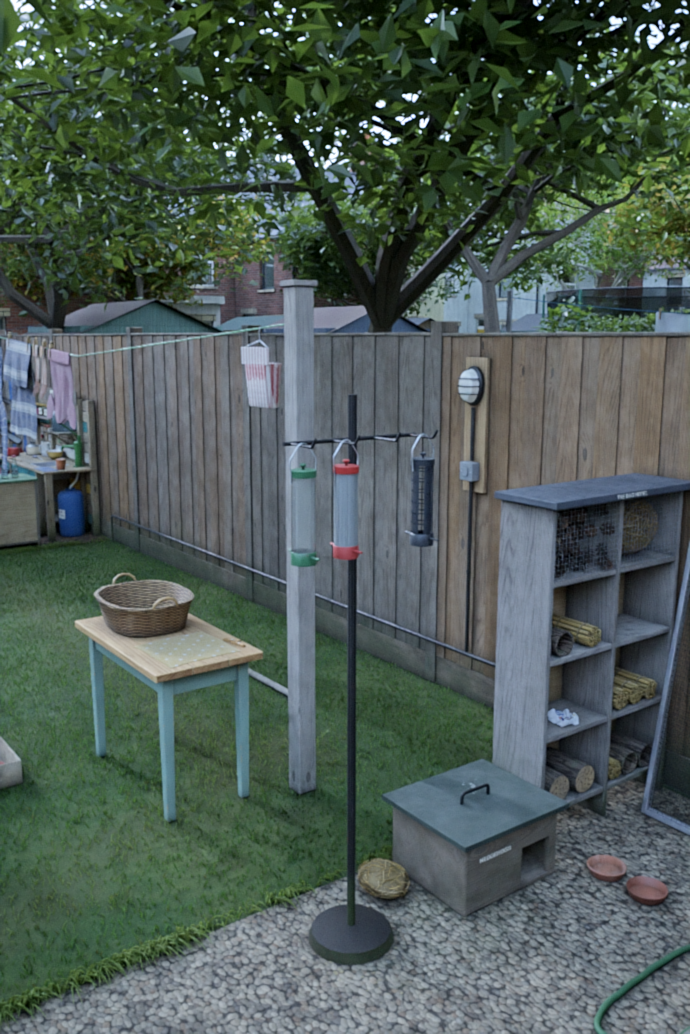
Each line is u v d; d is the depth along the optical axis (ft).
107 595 12.922
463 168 14.180
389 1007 8.229
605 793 11.465
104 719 13.046
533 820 9.793
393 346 15.867
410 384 15.617
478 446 14.367
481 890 9.598
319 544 18.424
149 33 16.787
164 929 9.294
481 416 14.242
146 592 13.245
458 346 14.610
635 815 11.547
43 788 12.178
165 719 11.078
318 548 18.469
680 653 11.909
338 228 21.901
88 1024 8.019
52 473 26.642
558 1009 8.208
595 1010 8.196
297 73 16.090
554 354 13.064
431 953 8.951
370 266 79.427
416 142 12.309
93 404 27.072
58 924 9.397
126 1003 8.272
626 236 77.921
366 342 16.458
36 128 22.586
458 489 14.975
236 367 20.261
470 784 10.533
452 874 9.572
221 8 15.726
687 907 9.682
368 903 9.741
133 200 36.279
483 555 14.676
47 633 18.629
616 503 10.806
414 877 10.108
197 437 22.122
